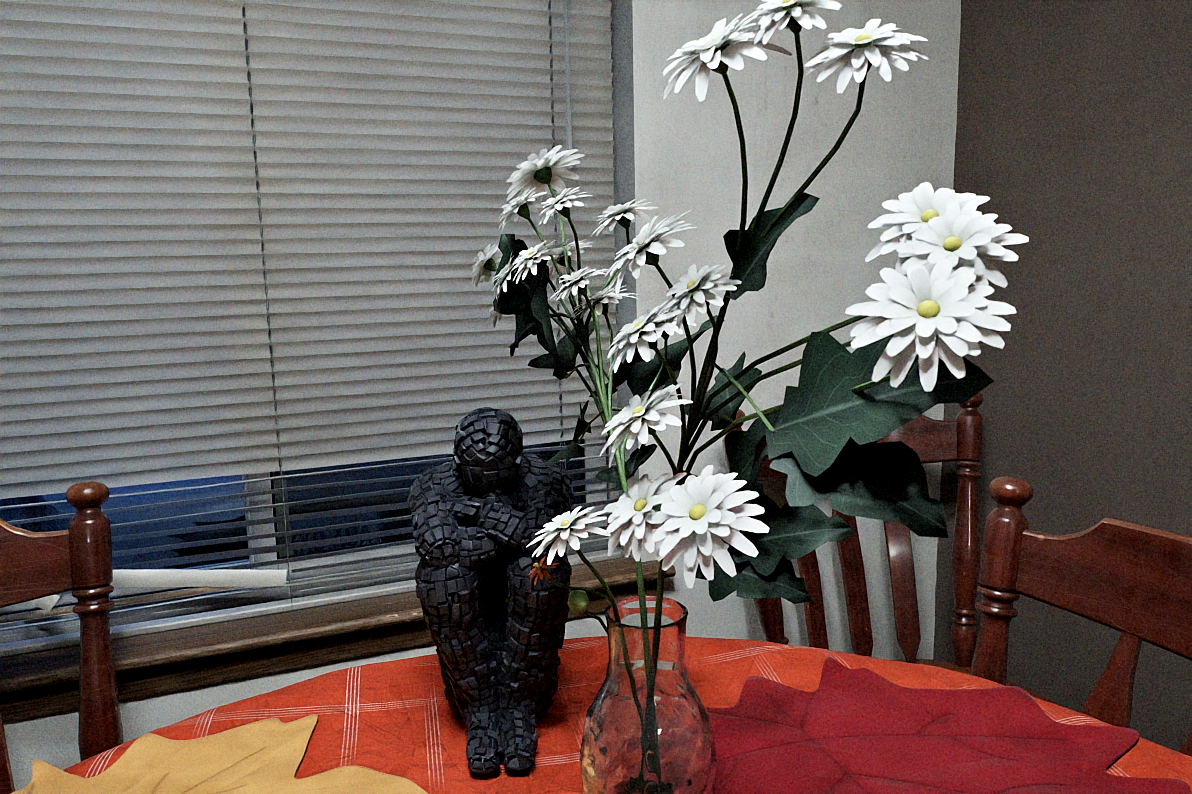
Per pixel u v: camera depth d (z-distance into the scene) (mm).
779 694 808
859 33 315
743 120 1509
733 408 423
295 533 1377
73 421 1235
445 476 739
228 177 1259
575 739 749
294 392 1341
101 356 1235
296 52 1277
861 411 319
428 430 1422
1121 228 1389
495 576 768
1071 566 945
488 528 690
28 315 1197
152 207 1237
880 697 796
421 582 684
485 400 1453
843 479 321
